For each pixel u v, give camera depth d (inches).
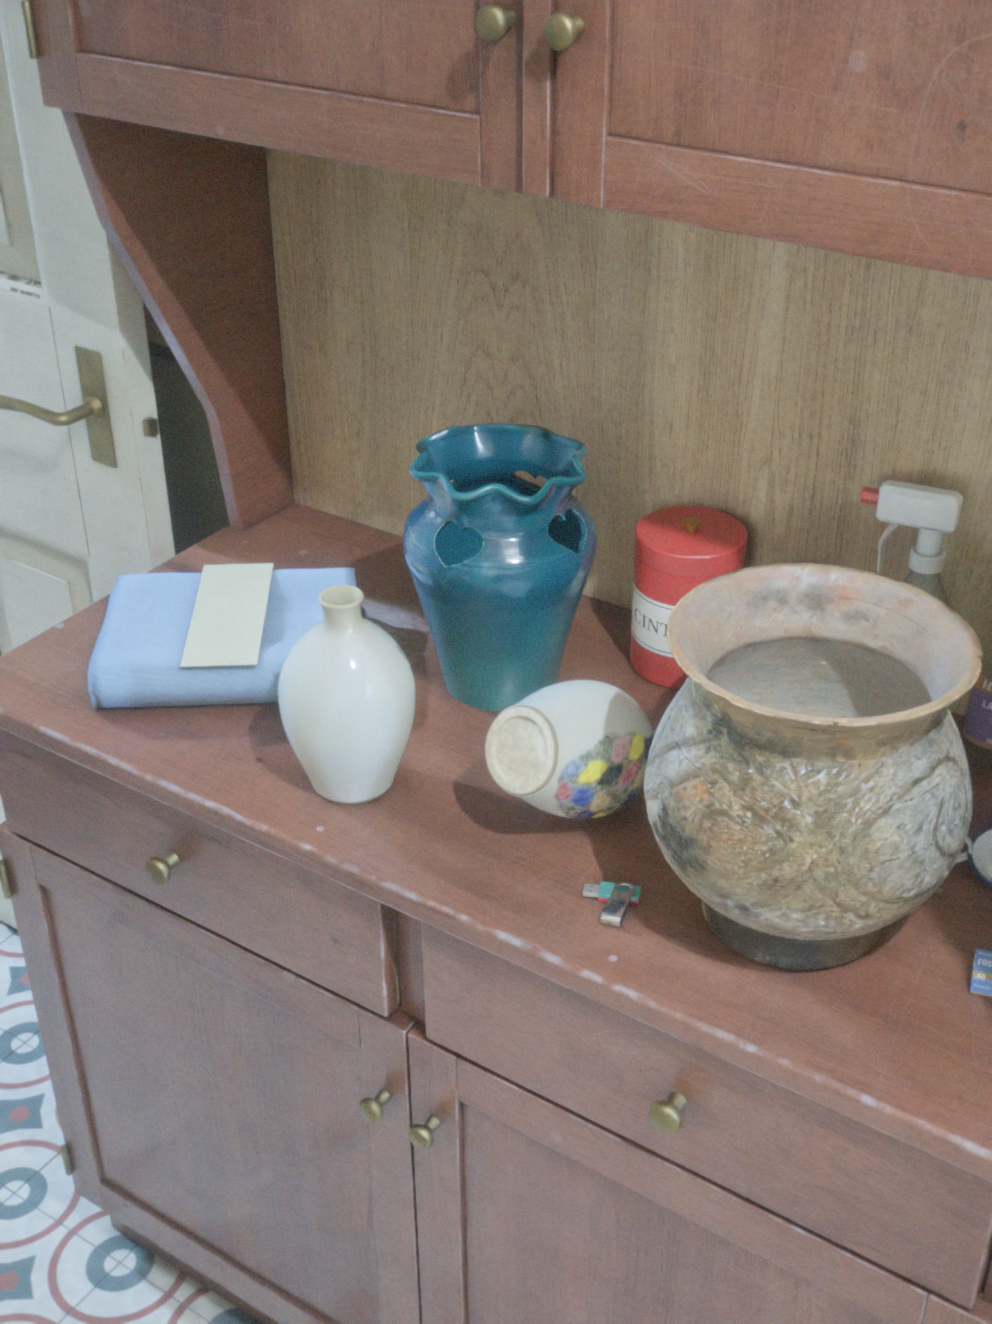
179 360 69.41
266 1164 69.07
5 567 84.62
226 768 59.64
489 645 60.31
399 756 57.21
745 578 50.39
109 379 72.36
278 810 57.45
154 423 73.47
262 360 73.15
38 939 70.96
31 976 72.98
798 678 53.33
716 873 47.02
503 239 64.38
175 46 54.96
